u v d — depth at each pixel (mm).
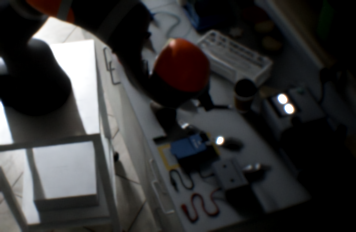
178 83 1242
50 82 1879
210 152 1620
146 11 1286
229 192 1506
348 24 1135
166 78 1253
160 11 2066
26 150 2617
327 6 1152
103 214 2316
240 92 1623
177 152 1615
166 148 1662
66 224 2329
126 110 2228
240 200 1513
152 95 1280
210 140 1654
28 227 2348
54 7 1283
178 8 2061
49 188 2322
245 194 1522
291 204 1482
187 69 1223
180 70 1228
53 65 1869
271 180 1538
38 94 1883
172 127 1709
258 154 1599
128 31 1259
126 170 2701
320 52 1213
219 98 1754
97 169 2467
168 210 1882
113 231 2382
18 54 1738
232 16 1956
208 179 1571
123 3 1264
